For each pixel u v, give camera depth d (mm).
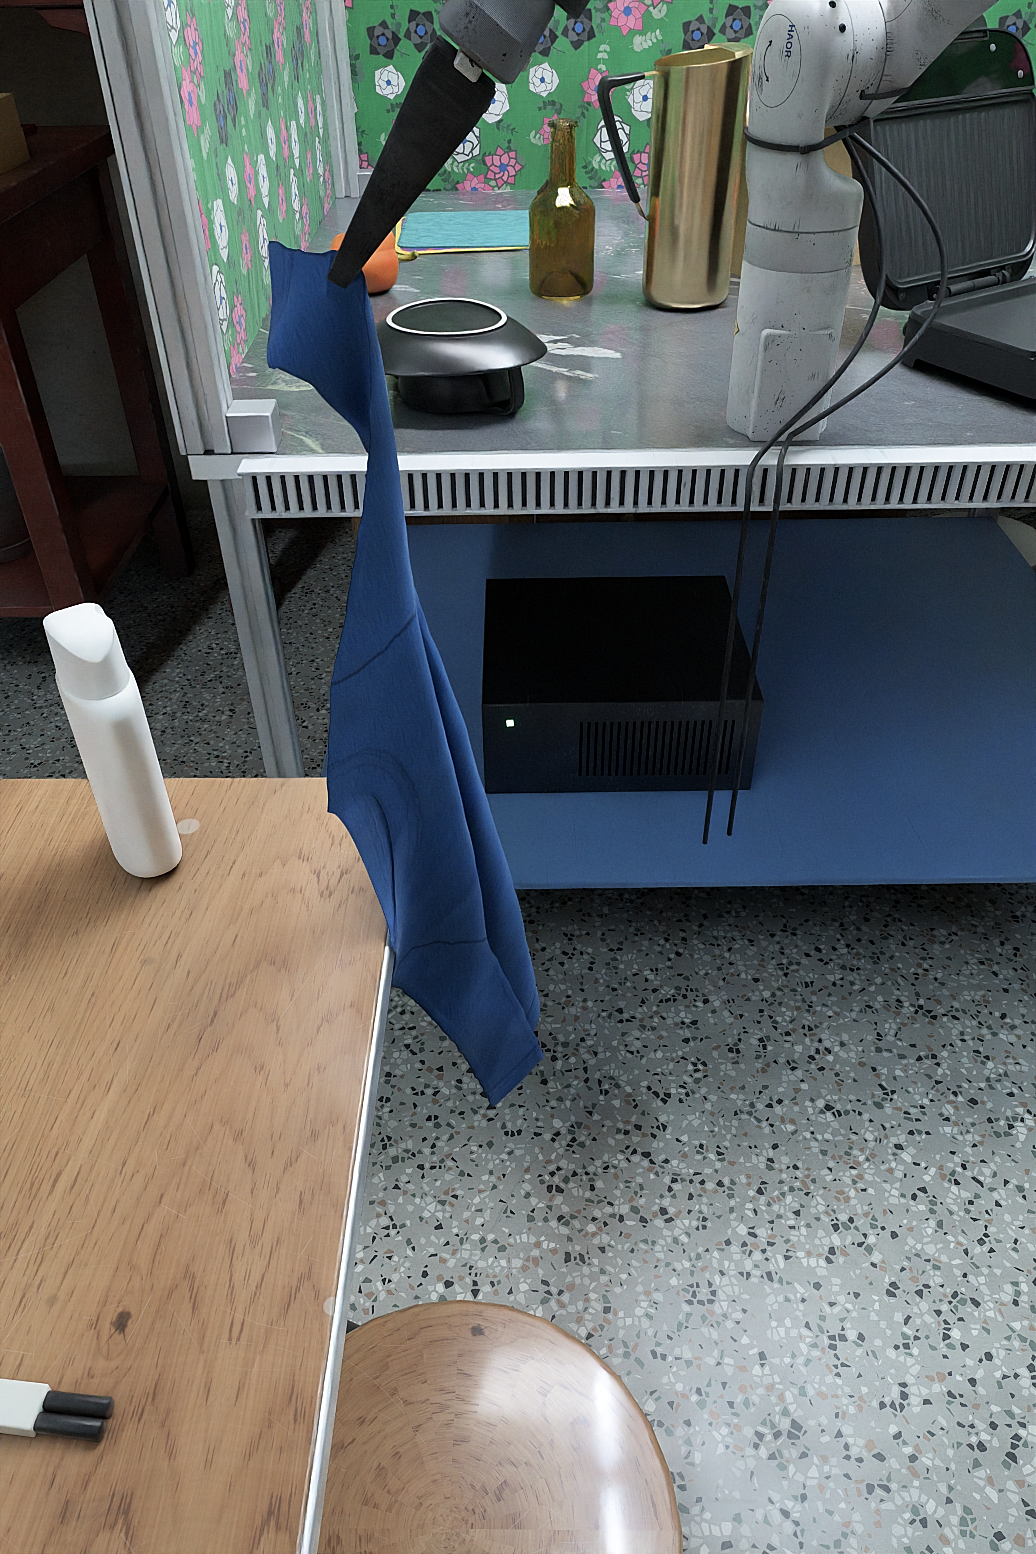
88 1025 588
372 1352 735
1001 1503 1046
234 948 629
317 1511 416
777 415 975
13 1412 430
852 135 907
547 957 1590
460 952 728
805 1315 1186
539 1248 1249
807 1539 1025
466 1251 1247
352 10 1686
